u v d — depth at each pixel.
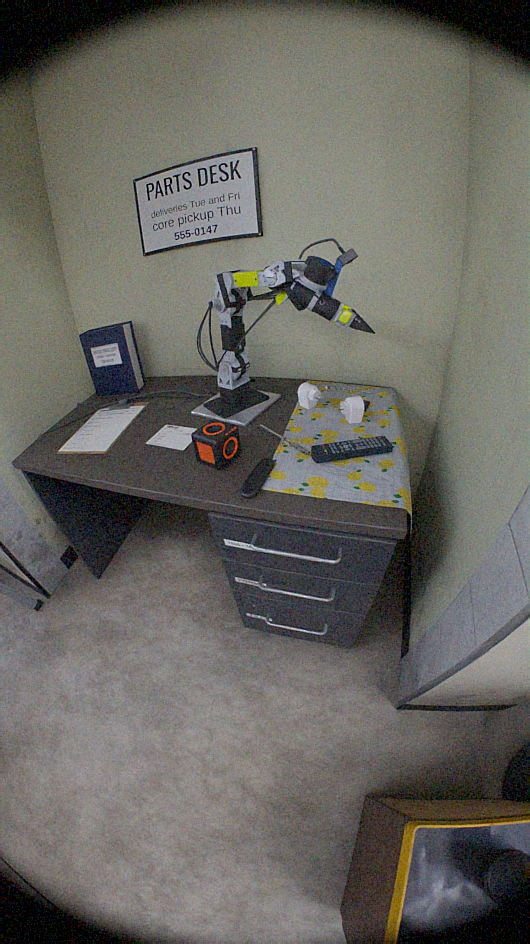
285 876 0.437
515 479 0.468
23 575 1.133
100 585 1.320
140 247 0.928
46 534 1.234
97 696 0.902
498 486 0.539
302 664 1.035
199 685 0.976
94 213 0.839
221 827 0.566
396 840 0.328
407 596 1.154
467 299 0.717
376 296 0.887
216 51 0.396
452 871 0.223
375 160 0.587
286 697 0.936
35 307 0.961
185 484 0.713
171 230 0.858
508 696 0.629
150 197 0.776
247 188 0.722
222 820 0.585
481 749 0.664
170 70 0.444
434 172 0.559
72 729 0.777
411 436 1.188
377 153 0.569
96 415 1.040
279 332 1.063
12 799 0.504
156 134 0.614
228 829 0.562
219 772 0.719
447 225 0.659
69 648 1.050
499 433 0.551
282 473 0.722
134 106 0.536
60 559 1.323
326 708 0.892
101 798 0.594
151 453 0.821
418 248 0.739
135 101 0.522
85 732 0.778
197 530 1.585
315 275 0.566
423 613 0.898
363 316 0.945
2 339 0.854
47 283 0.977
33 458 0.862
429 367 0.988
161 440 0.867
